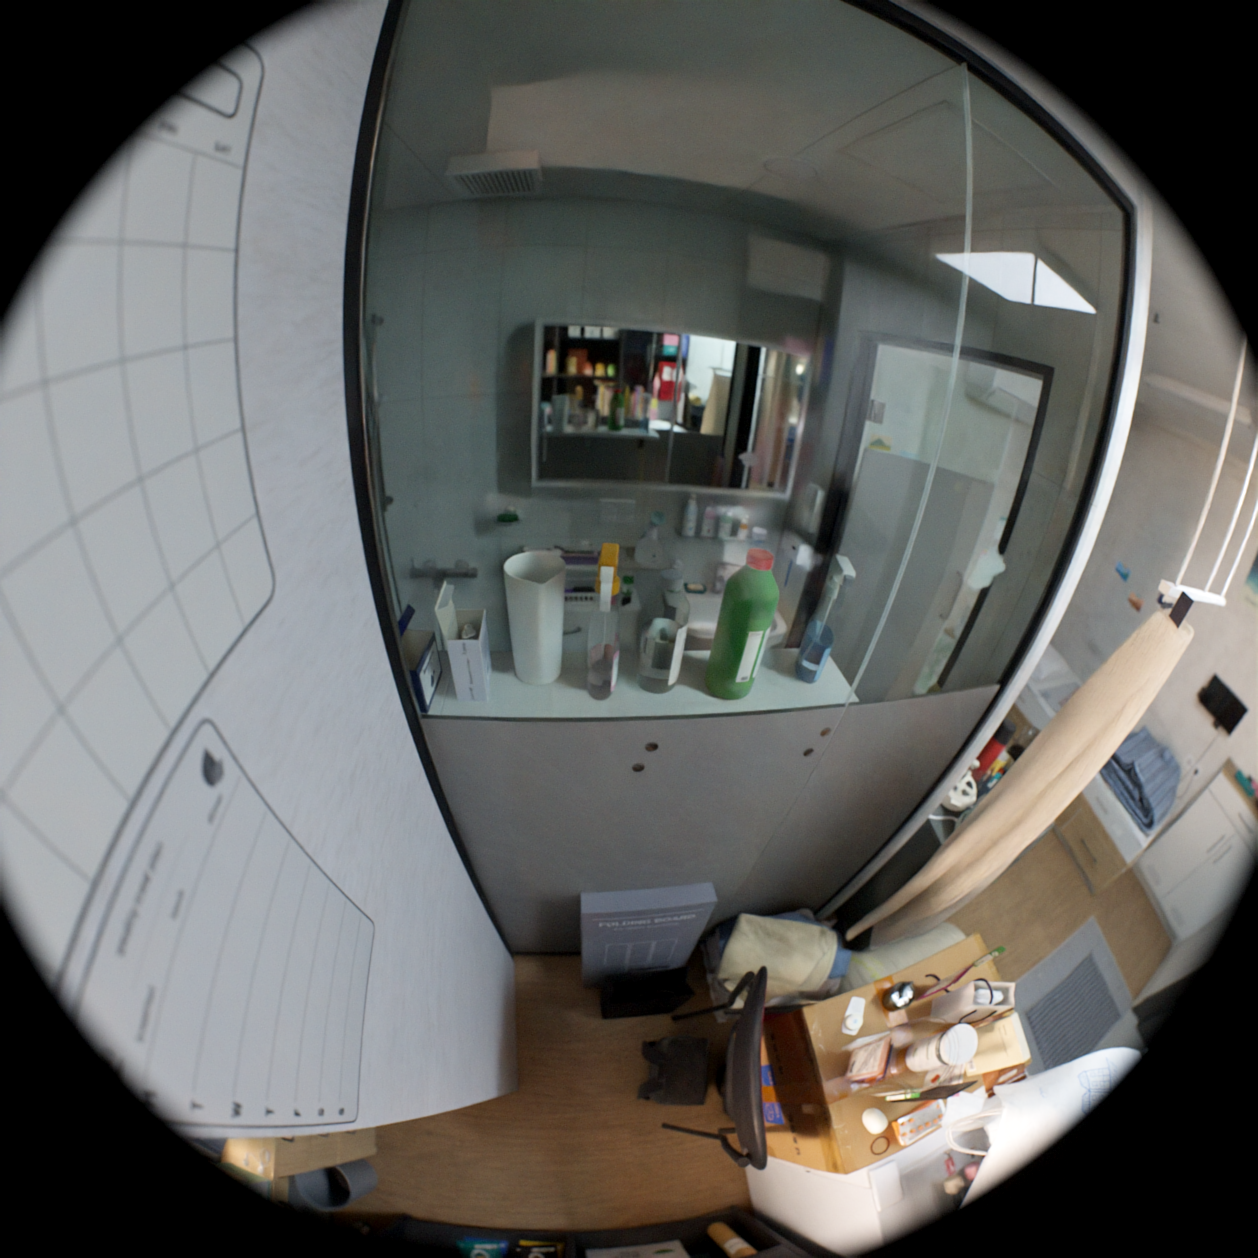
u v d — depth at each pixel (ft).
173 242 0.299
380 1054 0.893
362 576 1.454
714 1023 3.797
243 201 0.410
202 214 0.327
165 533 0.495
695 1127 2.597
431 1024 1.433
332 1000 0.774
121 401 0.329
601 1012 3.922
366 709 1.465
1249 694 2.304
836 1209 0.814
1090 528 1.831
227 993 0.418
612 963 3.823
